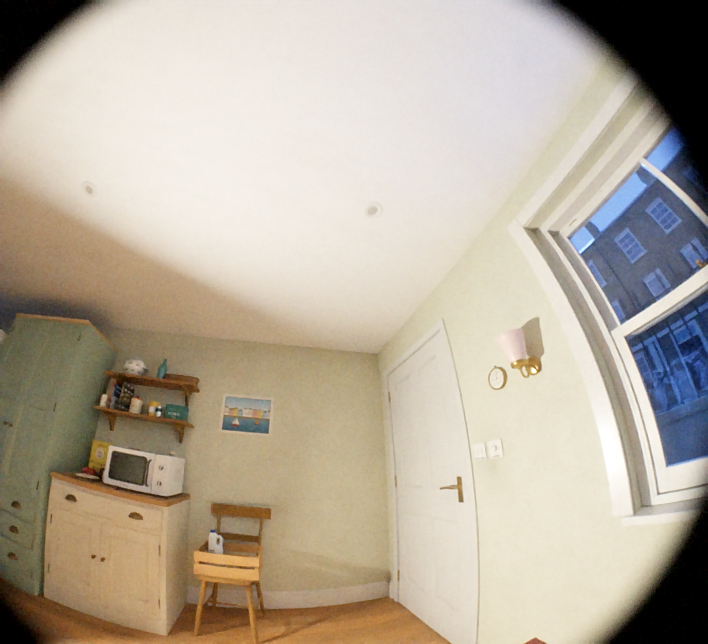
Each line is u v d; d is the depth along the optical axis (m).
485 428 1.074
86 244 1.171
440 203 1.071
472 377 1.224
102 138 0.673
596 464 0.512
